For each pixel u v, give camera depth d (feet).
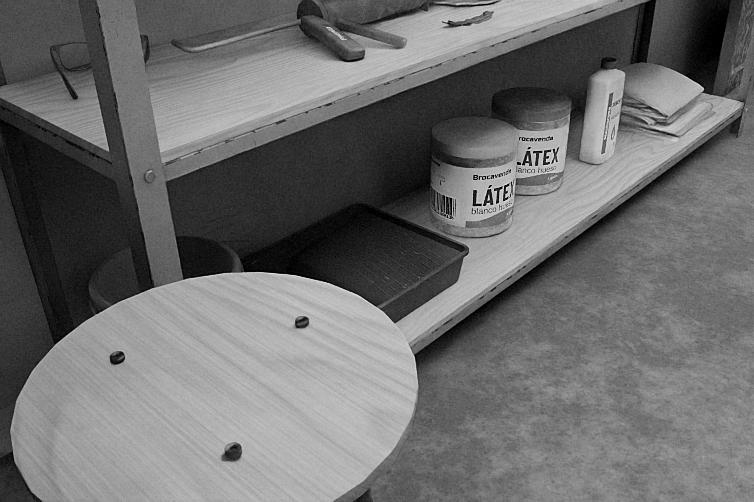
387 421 1.668
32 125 2.697
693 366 4.101
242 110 2.636
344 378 1.798
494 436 3.678
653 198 5.889
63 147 2.570
